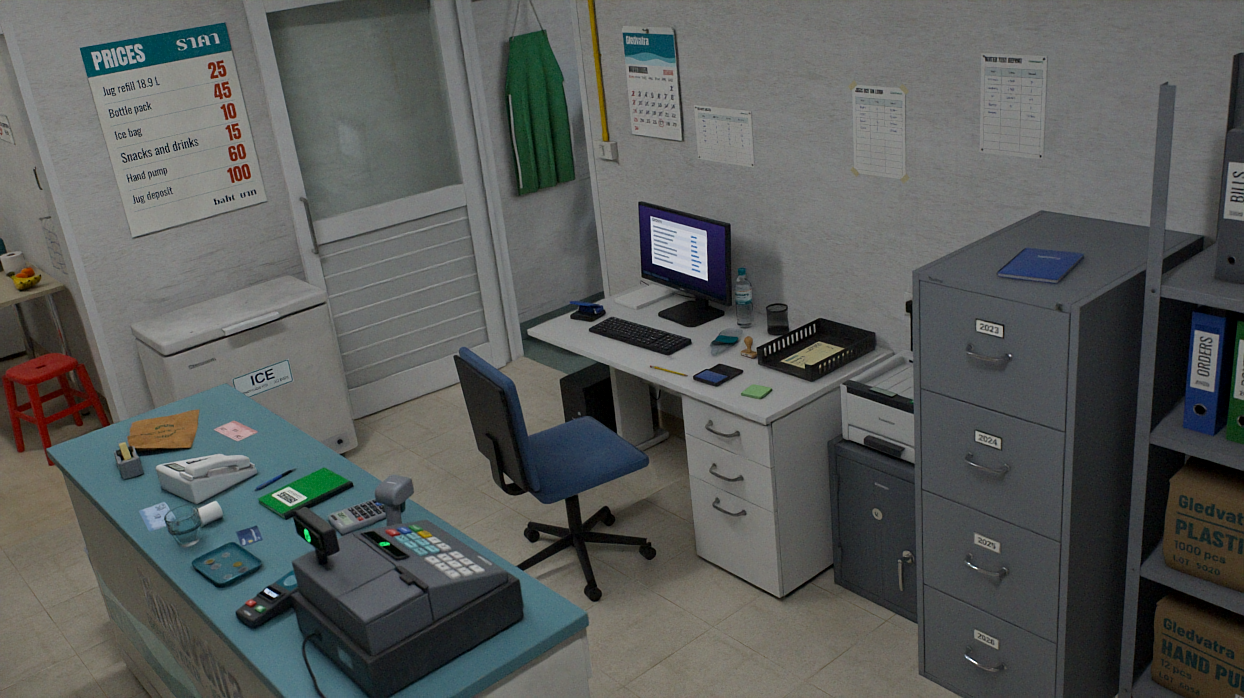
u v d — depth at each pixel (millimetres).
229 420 3685
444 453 5289
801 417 3801
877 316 4053
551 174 6282
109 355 5016
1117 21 3079
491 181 5867
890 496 3696
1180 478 3000
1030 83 3324
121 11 4739
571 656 2537
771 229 4312
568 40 6229
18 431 5770
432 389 5924
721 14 4155
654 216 4533
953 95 3532
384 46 5534
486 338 6045
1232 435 2866
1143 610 3392
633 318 4596
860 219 3968
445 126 5851
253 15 4949
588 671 2589
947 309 3026
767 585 3977
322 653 2496
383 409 5814
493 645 2455
